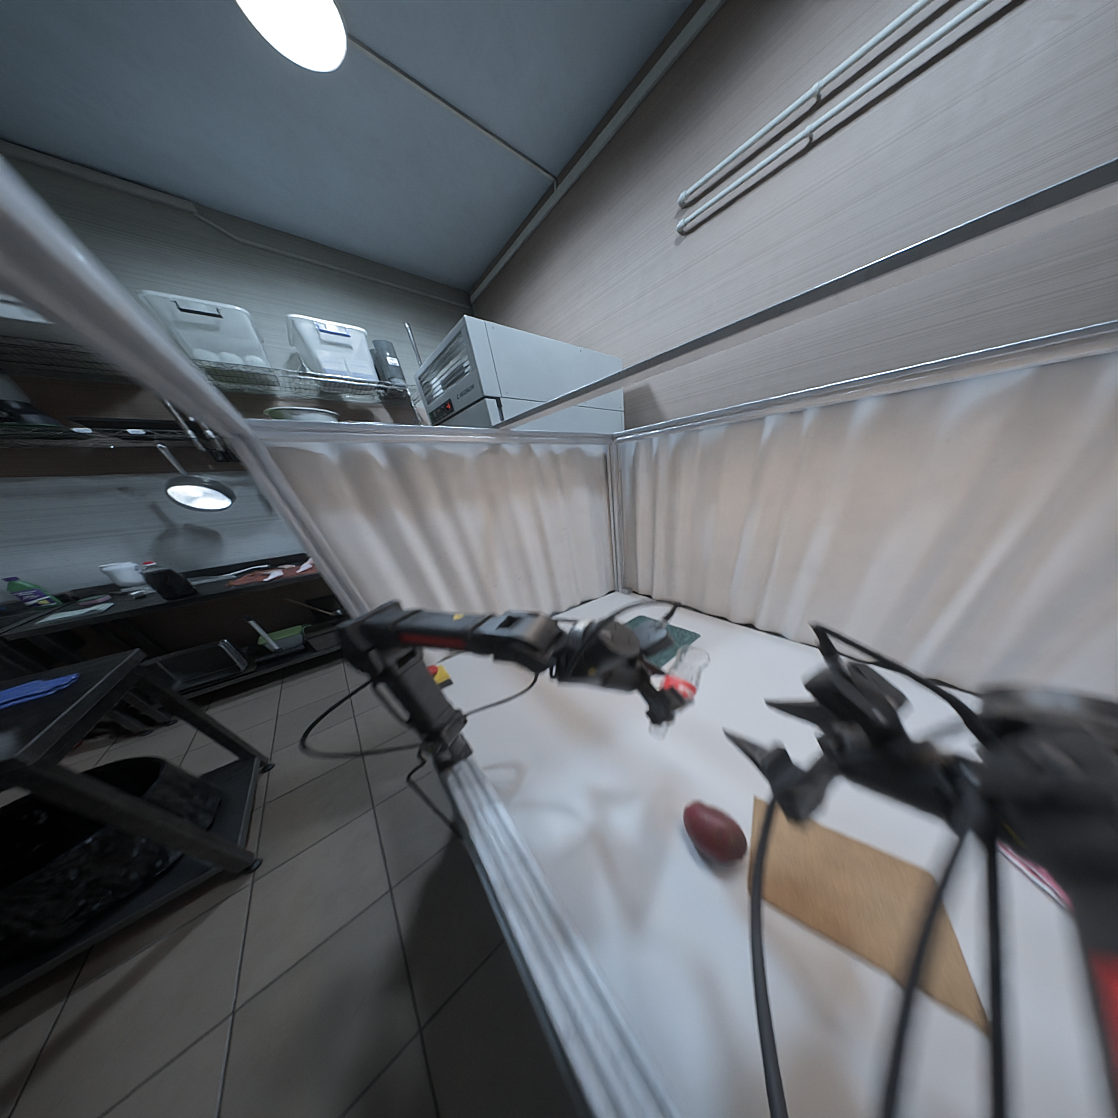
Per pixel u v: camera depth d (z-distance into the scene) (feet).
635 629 1.230
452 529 2.792
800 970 1.060
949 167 2.540
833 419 2.127
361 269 6.136
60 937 2.349
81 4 2.825
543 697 2.501
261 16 2.881
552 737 2.104
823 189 3.040
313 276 5.763
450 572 2.914
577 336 5.810
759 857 0.607
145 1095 1.924
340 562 2.307
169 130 3.811
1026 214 0.638
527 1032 2.040
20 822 2.797
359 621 1.215
